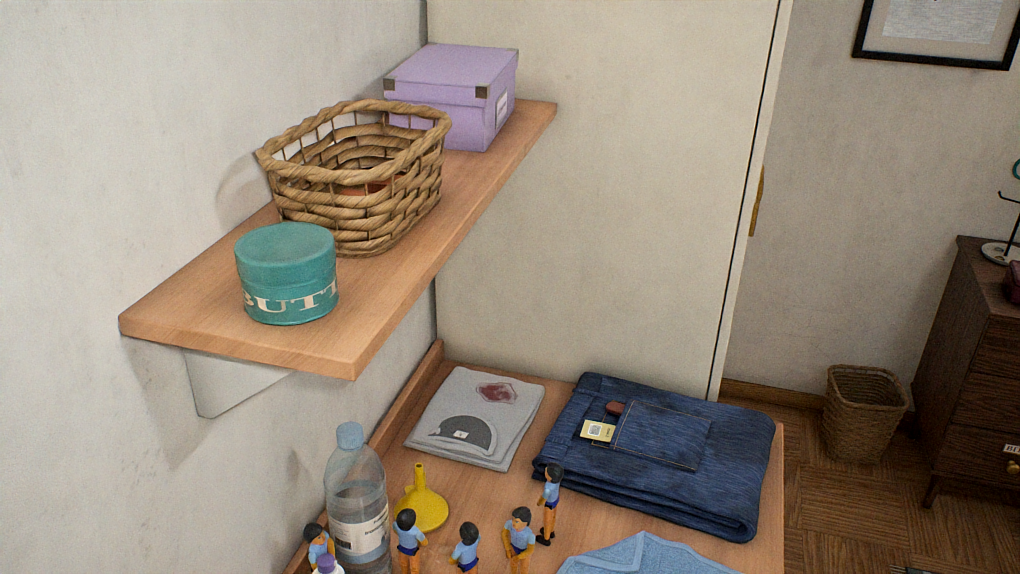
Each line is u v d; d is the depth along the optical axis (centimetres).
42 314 64.2
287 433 107.7
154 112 72.9
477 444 135.3
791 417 283.9
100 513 74.5
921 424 250.2
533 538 105.9
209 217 83.4
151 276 76.1
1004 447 223.0
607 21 119.5
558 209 136.9
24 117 59.6
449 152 107.7
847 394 272.3
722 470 126.9
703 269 134.7
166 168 75.7
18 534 65.4
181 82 75.8
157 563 84.3
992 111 224.6
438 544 119.3
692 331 141.1
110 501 75.6
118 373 73.9
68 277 66.2
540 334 150.7
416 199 87.3
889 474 260.1
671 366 145.9
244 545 101.3
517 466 133.9
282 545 111.6
